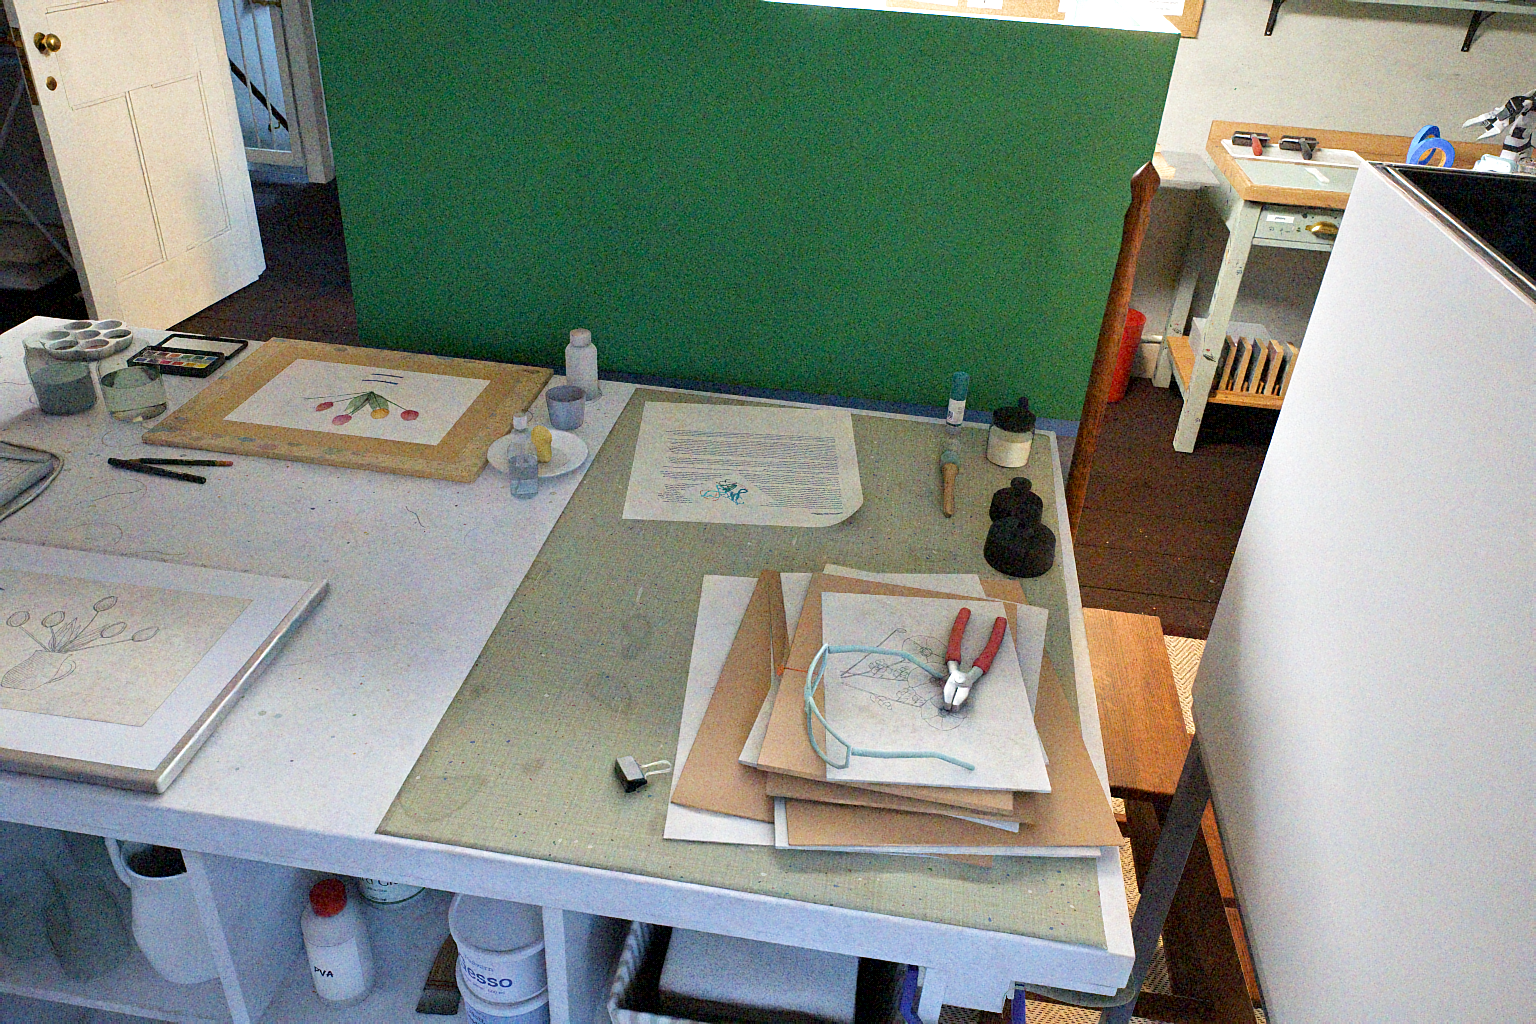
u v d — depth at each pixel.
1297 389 1.124
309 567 1.366
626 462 1.623
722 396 1.823
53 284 4.452
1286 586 1.088
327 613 1.292
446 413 1.695
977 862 1.028
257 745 1.111
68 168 3.589
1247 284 4.056
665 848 1.028
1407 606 0.840
